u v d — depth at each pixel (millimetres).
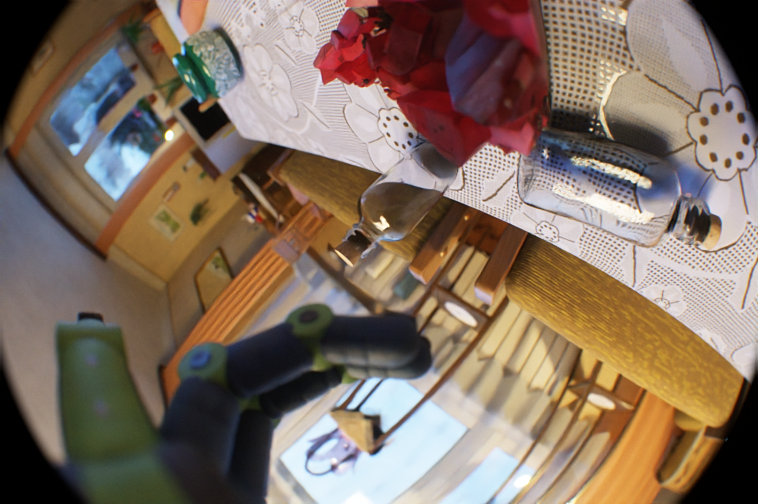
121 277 1697
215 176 2222
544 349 894
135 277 1987
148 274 2194
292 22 126
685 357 81
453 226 322
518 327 1005
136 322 1533
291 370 52
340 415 748
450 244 347
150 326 1718
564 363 815
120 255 1795
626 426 341
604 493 283
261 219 1793
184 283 2273
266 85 241
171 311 2075
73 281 884
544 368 845
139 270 2070
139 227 1929
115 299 1400
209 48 172
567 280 185
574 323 171
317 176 482
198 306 1950
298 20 122
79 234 1151
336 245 1816
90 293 1063
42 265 522
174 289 2294
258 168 2154
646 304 135
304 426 1182
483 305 1133
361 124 194
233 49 201
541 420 696
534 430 681
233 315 1504
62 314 607
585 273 179
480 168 144
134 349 1266
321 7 103
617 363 139
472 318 873
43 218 626
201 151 1969
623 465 322
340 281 1614
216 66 193
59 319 554
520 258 214
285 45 158
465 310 869
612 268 108
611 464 359
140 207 1864
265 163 2161
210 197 2571
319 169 486
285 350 51
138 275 2058
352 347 54
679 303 64
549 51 58
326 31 121
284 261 1667
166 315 2071
